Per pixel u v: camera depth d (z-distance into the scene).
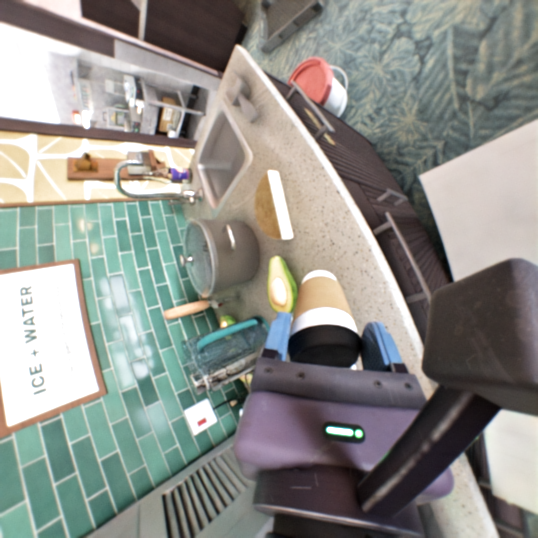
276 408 0.083
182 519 0.302
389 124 0.877
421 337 0.314
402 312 0.251
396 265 0.366
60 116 1.850
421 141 0.791
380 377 0.095
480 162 0.190
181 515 0.312
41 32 0.868
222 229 0.403
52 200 0.563
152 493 0.388
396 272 0.351
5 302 0.394
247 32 1.458
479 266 0.211
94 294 0.541
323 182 0.308
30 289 0.436
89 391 0.431
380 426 0.072
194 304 0.495
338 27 0.911
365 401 0.084
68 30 0.917
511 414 0.195
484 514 0.188
